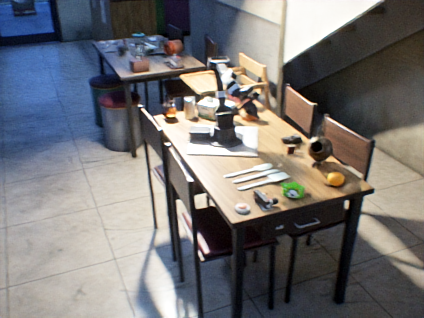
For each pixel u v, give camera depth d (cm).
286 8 324.1
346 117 430.5
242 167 224.9
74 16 732.0
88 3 731.5
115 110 381.1
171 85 410.8
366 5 250.5
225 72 228.3
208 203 310.5
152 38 455.6
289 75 501.6
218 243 214.5
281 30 330.2
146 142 271.0
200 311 222.7
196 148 241.5
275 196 201.7
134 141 382.7
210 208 239.8
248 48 381.6
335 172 206.6
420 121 348.1
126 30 564.3
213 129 245.7
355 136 226.5
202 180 214.5
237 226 186.3
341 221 232.3
